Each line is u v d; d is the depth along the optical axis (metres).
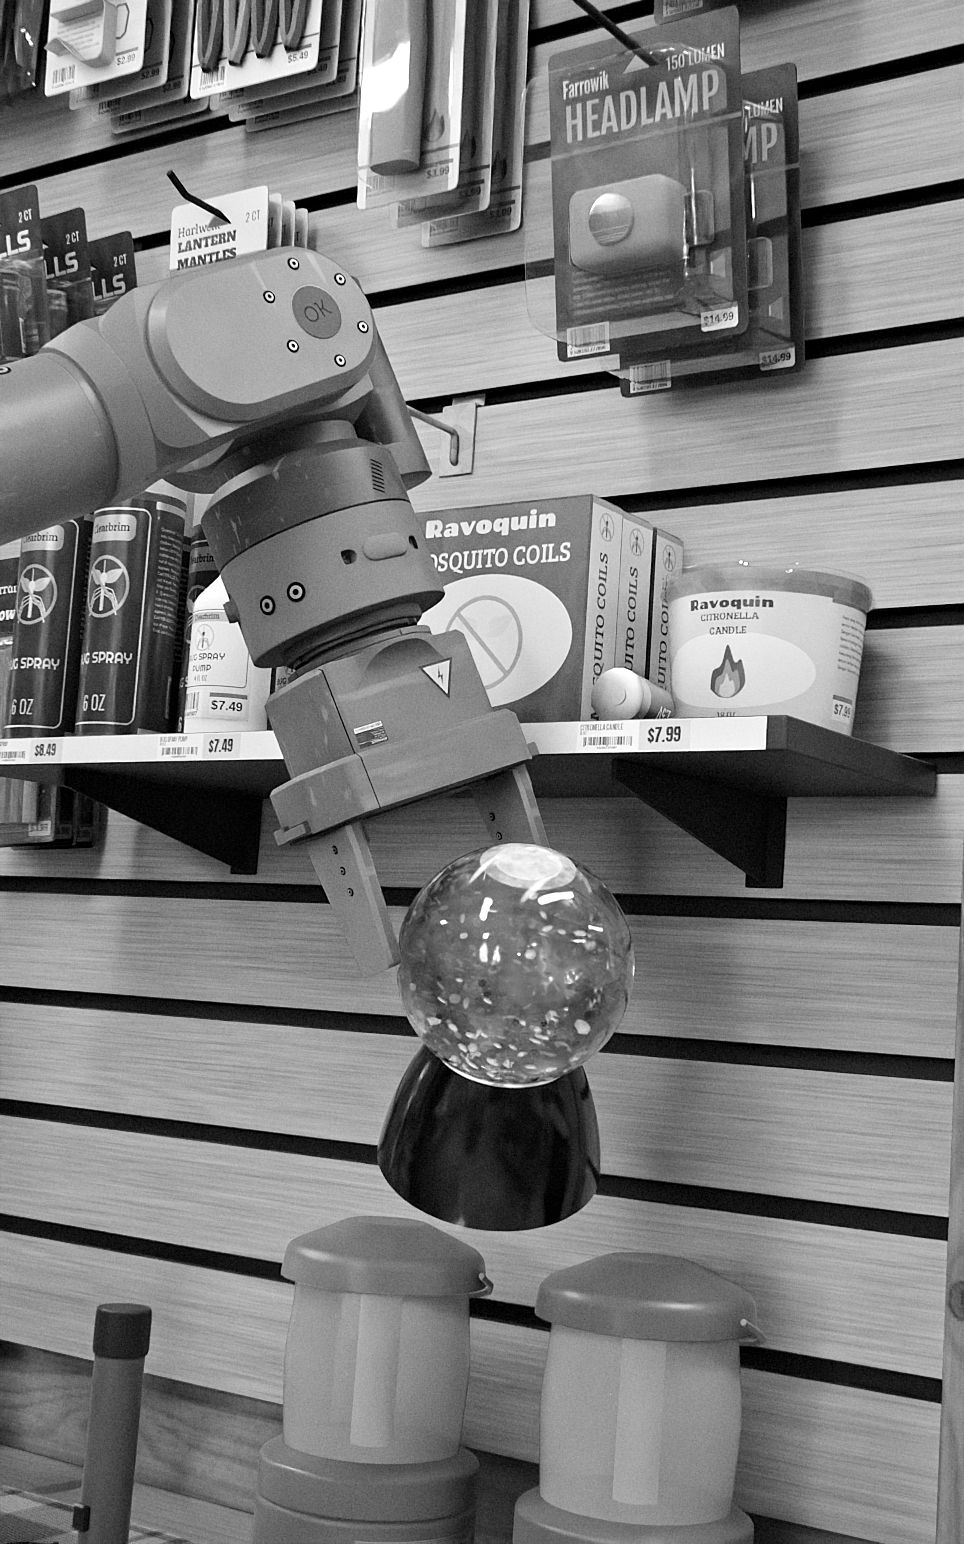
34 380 0.739
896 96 1.046
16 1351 1.310
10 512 0.728
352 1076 1.156
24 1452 1.279
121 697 1.104
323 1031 1.174
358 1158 1.162
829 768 0.883
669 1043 1.054
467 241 1.202
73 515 0.763
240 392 0.758
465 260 1.201
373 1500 0.920
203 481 0.862
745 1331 0.883
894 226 1.035
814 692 0.925
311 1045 1.178
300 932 1.196
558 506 0.986
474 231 1.193
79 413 0.742
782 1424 0.970
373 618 0.798
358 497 0.794
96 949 1.294
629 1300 0.866
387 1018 1.165
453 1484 0.941
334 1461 0.933
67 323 1.291
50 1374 1.289
